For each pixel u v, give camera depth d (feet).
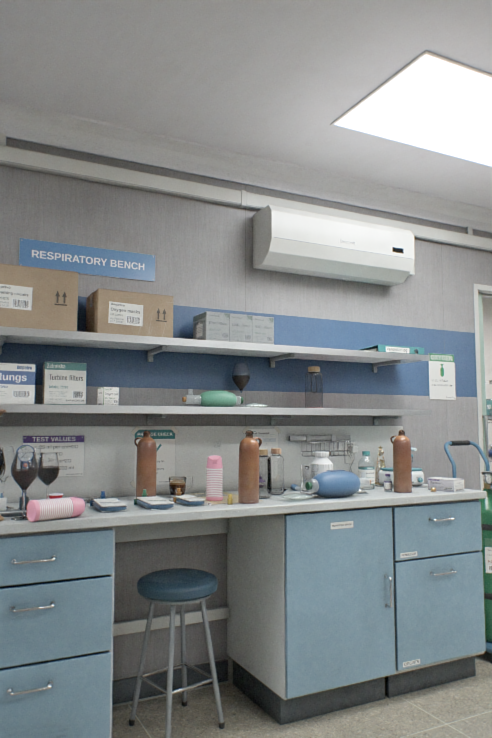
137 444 8.798
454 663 9.674
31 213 8.953
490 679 9.713
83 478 8.964
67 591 6.920
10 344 8.677
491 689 9.345
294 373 10.763
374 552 8.874
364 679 8.621
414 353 10.890
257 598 8.878
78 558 7.003
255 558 8.982
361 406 11.361
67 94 8.404
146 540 9.333
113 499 8.060
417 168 10.834
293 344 10.801
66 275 8.303
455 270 12.731
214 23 6.927
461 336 12.657
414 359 10.860
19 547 6.730
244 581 9.268
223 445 10.016
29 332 7.947
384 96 8.419
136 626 9.013
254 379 10.395
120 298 8.627
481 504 10.949
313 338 11.002
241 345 9.327
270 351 9.704
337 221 10.609
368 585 8.780
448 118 9.024
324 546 8.500
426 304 12.292
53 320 8.176
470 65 7.741
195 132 9.495
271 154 10.268
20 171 8.930
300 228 10.239
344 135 9.600
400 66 7.760
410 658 9.013
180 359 9.819
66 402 8.500
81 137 9.291
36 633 6.738
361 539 8.789
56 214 9.115
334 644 8.446
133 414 9.399
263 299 10.600
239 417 10.210
